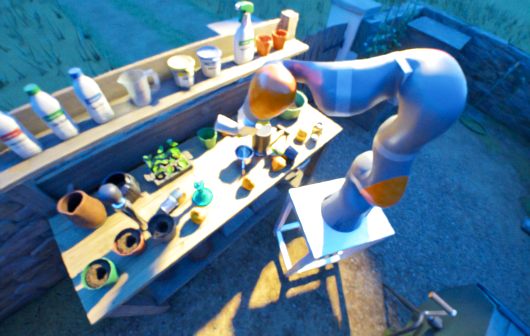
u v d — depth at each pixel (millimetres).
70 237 855
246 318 1454
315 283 1617
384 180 687
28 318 1296
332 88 487
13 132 566
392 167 647
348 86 475
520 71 2619
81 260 810
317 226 1067
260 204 1595
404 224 1965
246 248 1731
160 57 847
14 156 645
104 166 993
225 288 1552
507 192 2301
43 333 1263
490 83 2957
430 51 456
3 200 841
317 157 1609
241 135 783
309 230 1052
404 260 1770
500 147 2757
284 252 1601
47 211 866
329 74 488
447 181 2312
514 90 2785
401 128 501
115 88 802
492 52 2756
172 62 836
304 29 4021
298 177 1824
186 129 1222
